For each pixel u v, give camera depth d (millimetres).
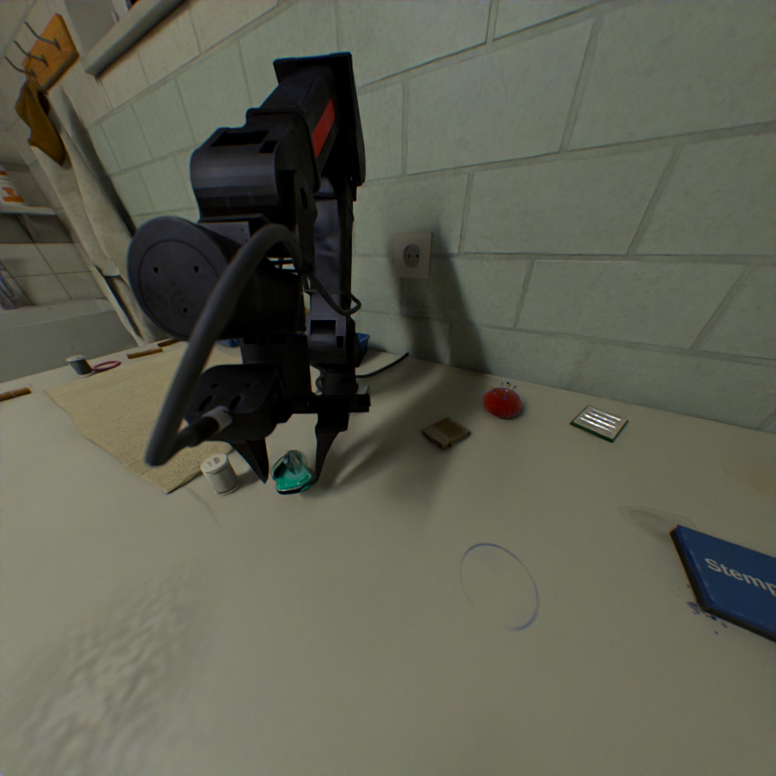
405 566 221
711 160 292
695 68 271
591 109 318
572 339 445
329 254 341
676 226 328
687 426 376
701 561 207
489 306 486
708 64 266
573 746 142
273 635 184
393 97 410
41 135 800
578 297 412
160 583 214
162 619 193
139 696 160
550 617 190
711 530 244
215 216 175
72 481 308
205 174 163
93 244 951
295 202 174
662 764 137
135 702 158
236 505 276
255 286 144
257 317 155
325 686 163
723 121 277
